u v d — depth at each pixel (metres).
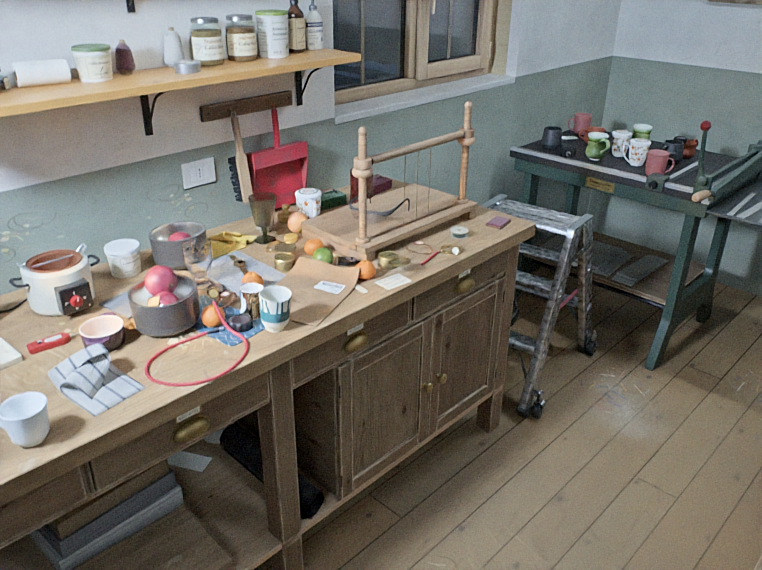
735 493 2.418
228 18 1.988
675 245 4.018
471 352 2.393
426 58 2.953
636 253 3.497
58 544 1.788
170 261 1.935
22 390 1.450
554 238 3.647
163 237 2.035
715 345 3.304
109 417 1.370
